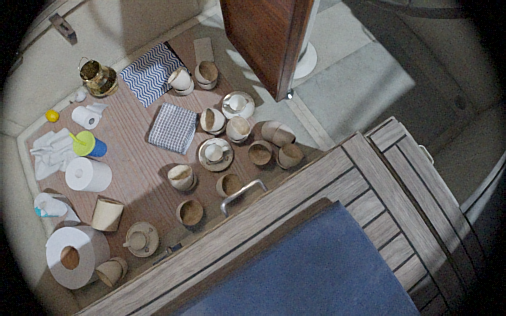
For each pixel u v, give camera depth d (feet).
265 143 2.525
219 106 3.053
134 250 2.638
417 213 1.407
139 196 2.832
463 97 3.028
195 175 2.694
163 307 1.326
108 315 1.314
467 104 3.005
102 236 2.689
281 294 1.184
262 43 2.222
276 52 2.072
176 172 2.649
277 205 1.440
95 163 2.640
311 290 1.186
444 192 1.428
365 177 1.468
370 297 1.174
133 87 3.133
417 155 1.484
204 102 3.069
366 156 1.491
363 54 3.179
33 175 2.921
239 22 2.405
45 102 2.978
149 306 1.328
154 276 1.366
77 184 2.499
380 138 1.514
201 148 2.856
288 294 1.184
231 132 2.569
